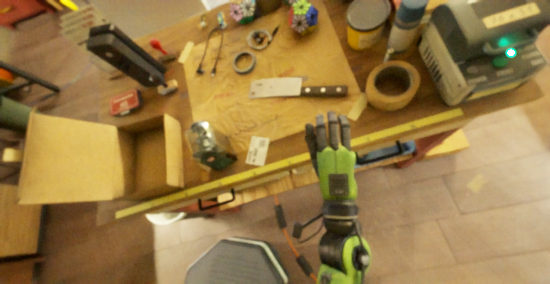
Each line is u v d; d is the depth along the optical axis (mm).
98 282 1596
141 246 1594
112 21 1163
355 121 604
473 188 1249
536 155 1232
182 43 821
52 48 2358
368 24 577
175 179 642
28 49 2430
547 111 1272
